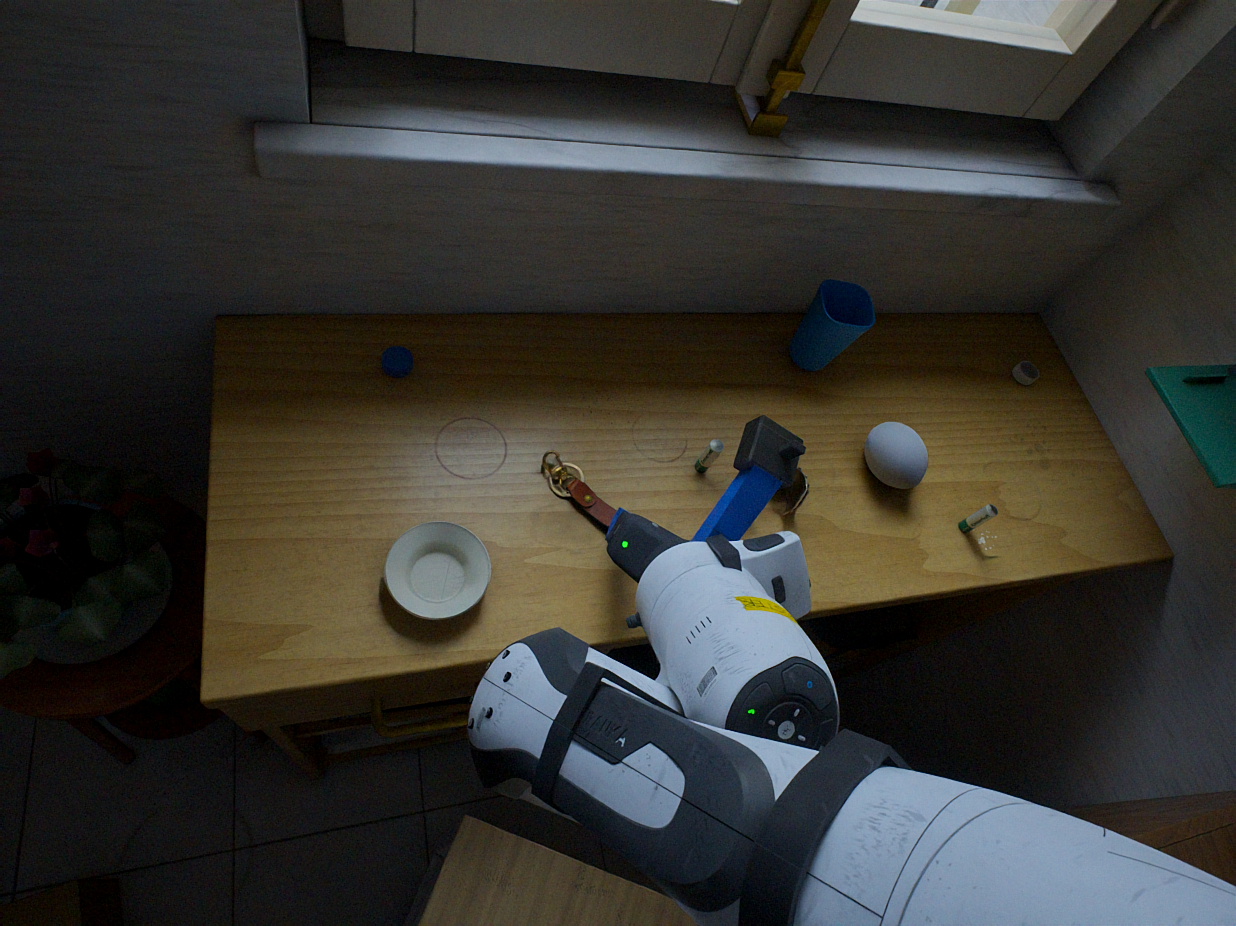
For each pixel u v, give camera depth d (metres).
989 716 1.194
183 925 1.131
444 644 0.629
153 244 0.636
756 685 0.386
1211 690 0.865
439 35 0.582
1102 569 0.859
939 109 0.805
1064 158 0.823
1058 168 0.810
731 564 0.499
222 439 0.665
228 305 0.720
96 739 1.057
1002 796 0.253
